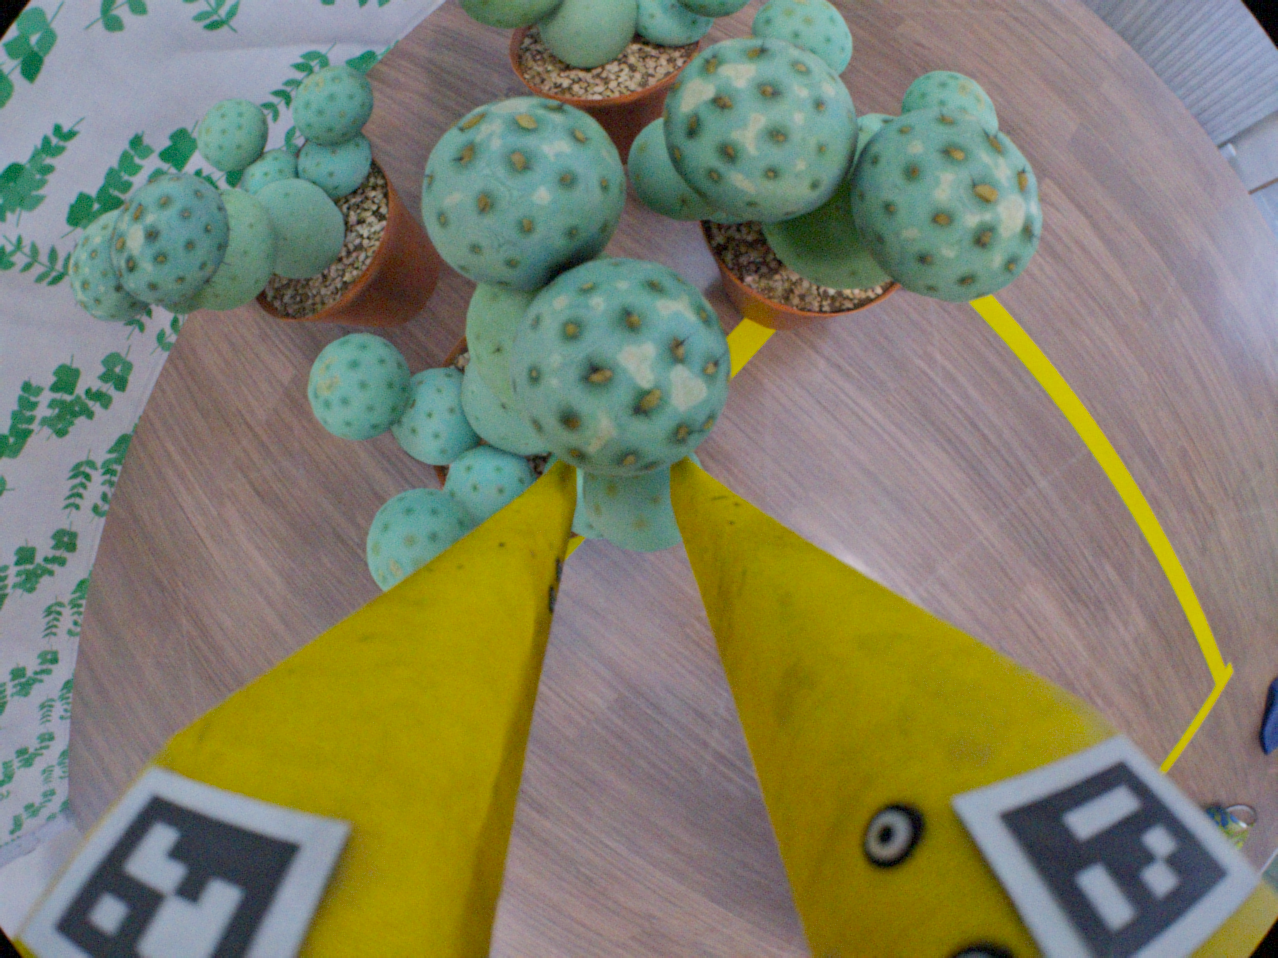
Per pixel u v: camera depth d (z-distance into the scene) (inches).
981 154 2.37
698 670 9.87
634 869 10.23
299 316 7.61
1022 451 8.99
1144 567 8.66
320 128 5.39
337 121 5.42
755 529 2.39
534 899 10.56
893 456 9.31
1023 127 8.49
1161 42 22.32
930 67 8.68
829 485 9.47
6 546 7.72
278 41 7.26
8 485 7.23
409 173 10.06
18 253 4.88
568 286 2.99
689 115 2.94
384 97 10.06
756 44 2.65
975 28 8.39
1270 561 7.90
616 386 2.82
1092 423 8.73
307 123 5.27
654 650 9.94
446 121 9.92
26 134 3.46
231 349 10.75
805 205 3.33
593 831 10.27
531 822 10.42
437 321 10.11
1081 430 8.78
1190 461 8.36
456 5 9.77
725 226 6.79
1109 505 8.76
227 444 10.86
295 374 10.53
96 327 8.15
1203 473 8.30
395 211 7.35
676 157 3.29
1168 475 8.48
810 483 9.50
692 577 9.80
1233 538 8.17
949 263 2.82
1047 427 8.90
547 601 2.48
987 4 8.24
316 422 10.51
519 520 2.54
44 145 4.03
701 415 3.13
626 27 5.85
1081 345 8.69
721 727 9.87
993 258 2.68
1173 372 8.33
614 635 10.00
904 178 2.67
